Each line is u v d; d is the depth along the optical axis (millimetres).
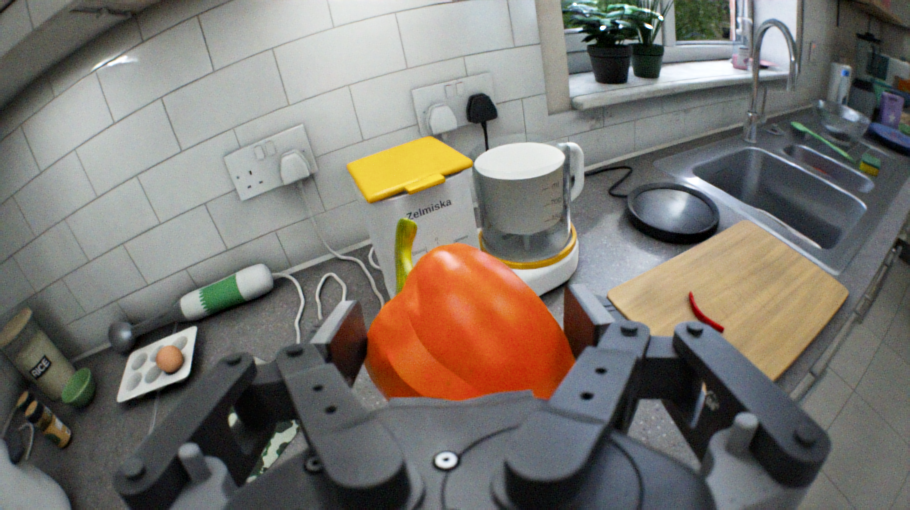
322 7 477
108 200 473
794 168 704
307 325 557
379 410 75
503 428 66
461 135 675
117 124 426
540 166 532
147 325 563
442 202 404
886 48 1160
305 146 576
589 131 766
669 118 828
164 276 584
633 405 92
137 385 478
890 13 746
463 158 403
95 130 410
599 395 63
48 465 331
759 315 384
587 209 683
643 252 558
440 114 602
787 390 308
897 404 765
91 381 459
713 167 783
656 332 411
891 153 678
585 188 747
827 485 714
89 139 411
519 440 52
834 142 787
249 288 604
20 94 303
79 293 512
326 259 696
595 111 745
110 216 487
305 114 557
